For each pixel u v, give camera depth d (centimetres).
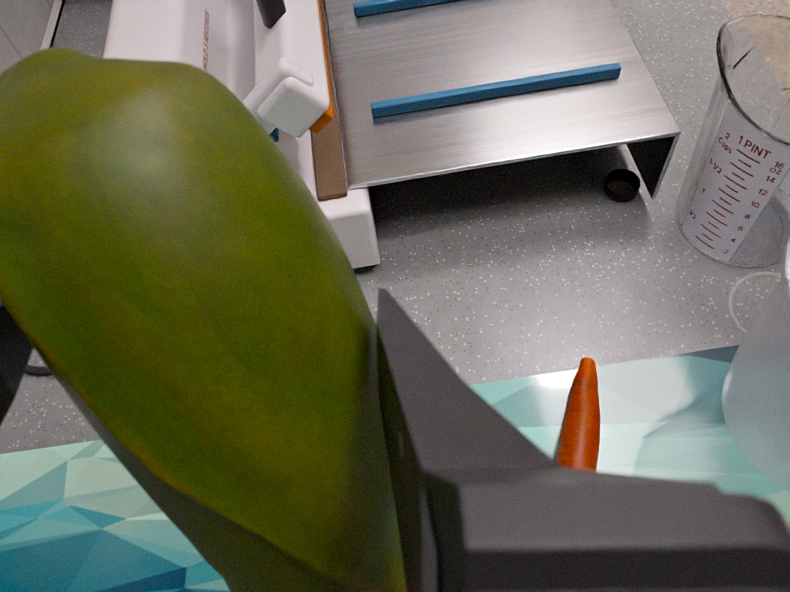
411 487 8.3
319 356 11.2
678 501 5.1
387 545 13.2
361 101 41.1
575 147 37.4
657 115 38.2
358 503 12.1
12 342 12.0
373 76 42.3
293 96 30.4
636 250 41.8
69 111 9.3
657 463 34.1
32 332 9.8
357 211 36.9
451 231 43.9
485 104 39.9
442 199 45.5
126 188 9.2
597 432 33.7
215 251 9.8
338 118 41.0
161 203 9.4
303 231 11.1
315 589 12.8
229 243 9.9
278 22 32.4
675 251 41.5
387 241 44.0
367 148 38.9
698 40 51.9
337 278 11.8
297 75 30.1
